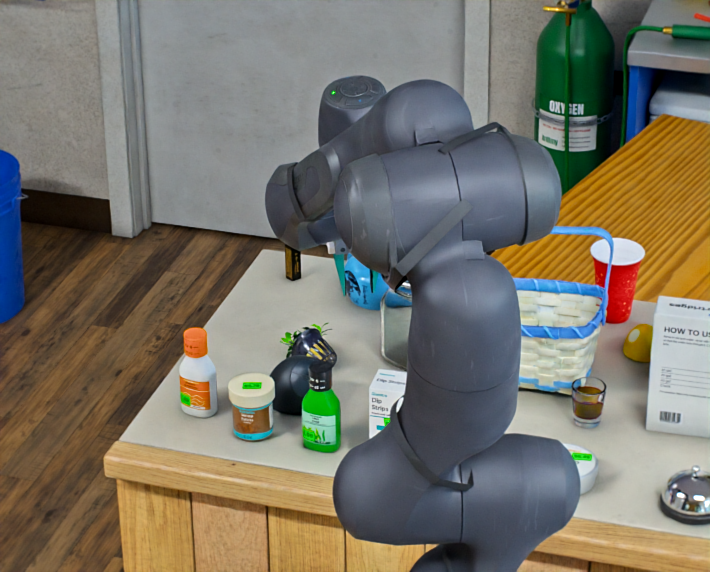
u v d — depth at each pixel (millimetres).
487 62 4588
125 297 4843
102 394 4438
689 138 3741
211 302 4815
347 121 2220
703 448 2572
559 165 4401
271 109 4928
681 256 3307
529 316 2770
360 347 2820
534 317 2768
